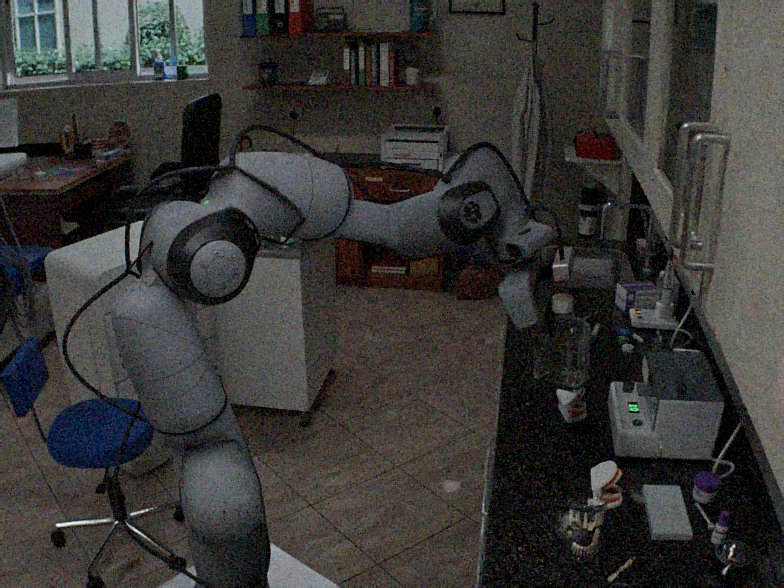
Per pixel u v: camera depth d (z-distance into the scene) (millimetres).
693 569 1201
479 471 2957
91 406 2398
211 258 852
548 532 1316
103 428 2282
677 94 1095
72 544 2498
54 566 2383
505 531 1323
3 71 5093
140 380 929
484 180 1139
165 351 913
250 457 1034
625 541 1282
